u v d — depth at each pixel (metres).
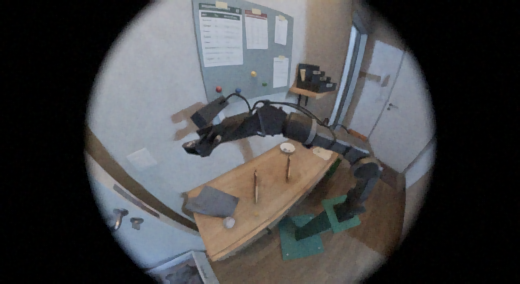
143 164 0.316
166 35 0.205
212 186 0.569
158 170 0.381
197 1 0.189
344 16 0.565
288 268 0.678
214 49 0.303
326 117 1.251
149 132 0.305
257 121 0.207
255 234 0.388
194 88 0.341
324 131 0.213
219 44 0.302
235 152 0.618
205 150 0.204
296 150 0.797
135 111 0.249
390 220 0.805
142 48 0.184
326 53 0.667
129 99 0.223
